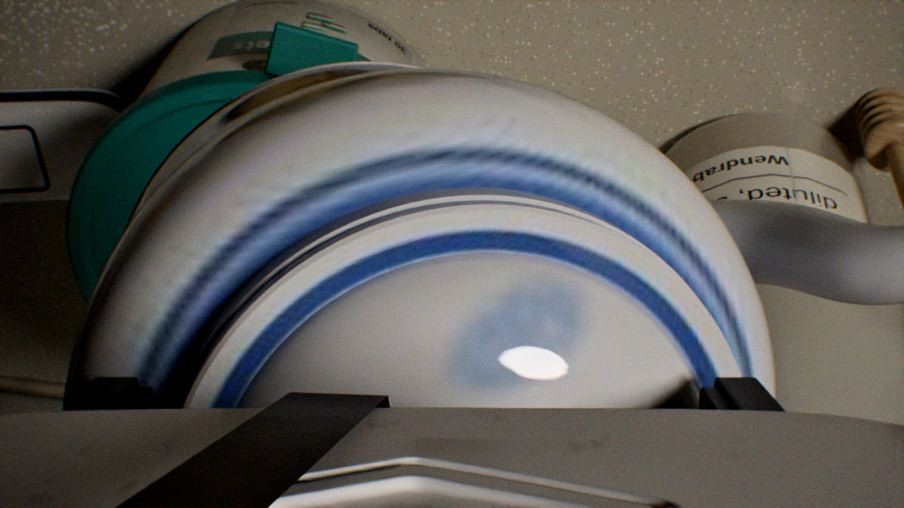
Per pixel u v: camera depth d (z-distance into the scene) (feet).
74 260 1.687
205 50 1.685
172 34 1.839
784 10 1.774
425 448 0.410
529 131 0.706
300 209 0.680
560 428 0.434
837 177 1.741
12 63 1.875
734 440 0.425
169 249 0.688
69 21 1.838
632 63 1.823
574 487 0.381
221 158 0.702
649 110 1.857
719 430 0.436
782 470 0.399
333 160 0.685
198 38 1.739
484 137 0.698
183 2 1.815
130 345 0.689
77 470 0.395
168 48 1.850
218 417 0.445
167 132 1.596
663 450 0.413
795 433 0.435
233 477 0.339
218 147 0.715
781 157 1.743
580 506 0.364
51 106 1.845
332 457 0.402
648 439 0.424
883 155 1.773
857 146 1.866
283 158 0.688
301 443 0.382
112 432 0.431
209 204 0.688
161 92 1.579
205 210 0.687
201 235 0.684
